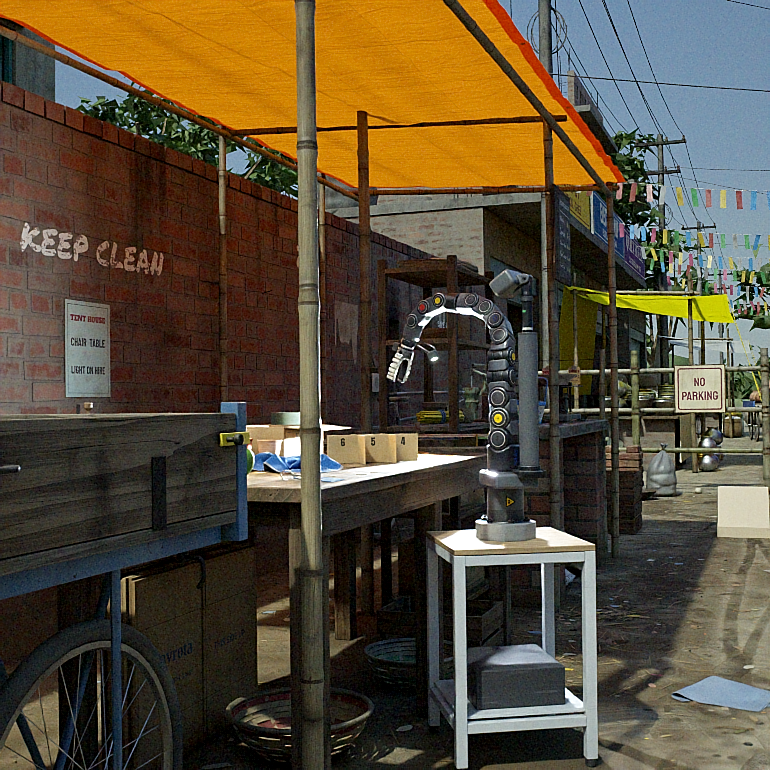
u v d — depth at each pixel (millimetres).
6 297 3828
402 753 2784
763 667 3608
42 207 4030
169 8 3460
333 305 6681
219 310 5214
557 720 2632
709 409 10201
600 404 6107
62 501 1492
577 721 2640
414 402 8141
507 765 2669
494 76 4070
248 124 5165
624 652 3855
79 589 2521
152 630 2639
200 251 5141
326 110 4664
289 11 3452
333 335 6674
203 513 1860
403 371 3107
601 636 4121
